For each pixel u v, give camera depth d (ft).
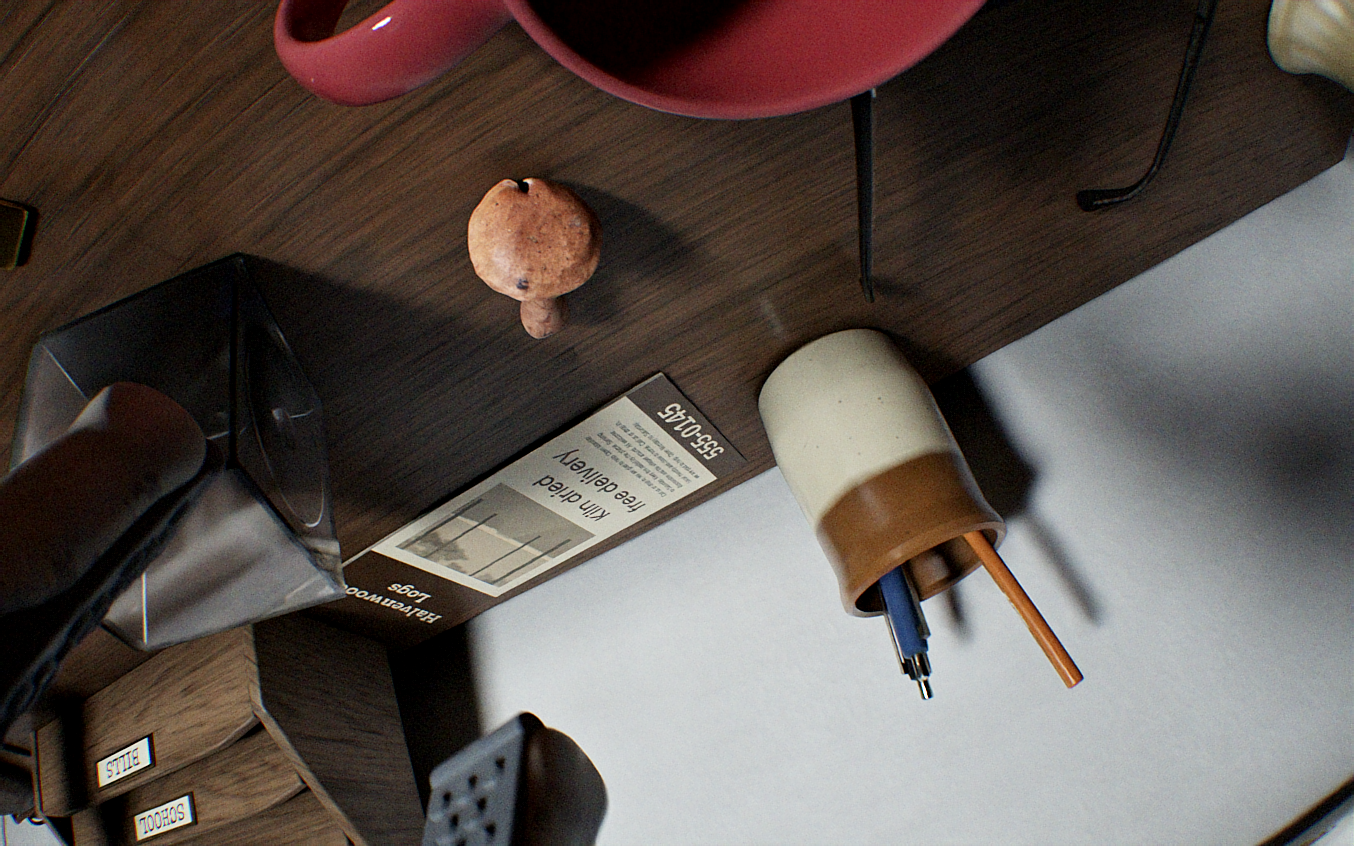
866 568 0.958
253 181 0.626
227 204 0.634
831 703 1.265
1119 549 1.159
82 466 0.168
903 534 0.936
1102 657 1.111
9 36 0.403
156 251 0.640
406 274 0.785
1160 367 1.228
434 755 1.514
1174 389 1.204
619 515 1.339
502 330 0.901
